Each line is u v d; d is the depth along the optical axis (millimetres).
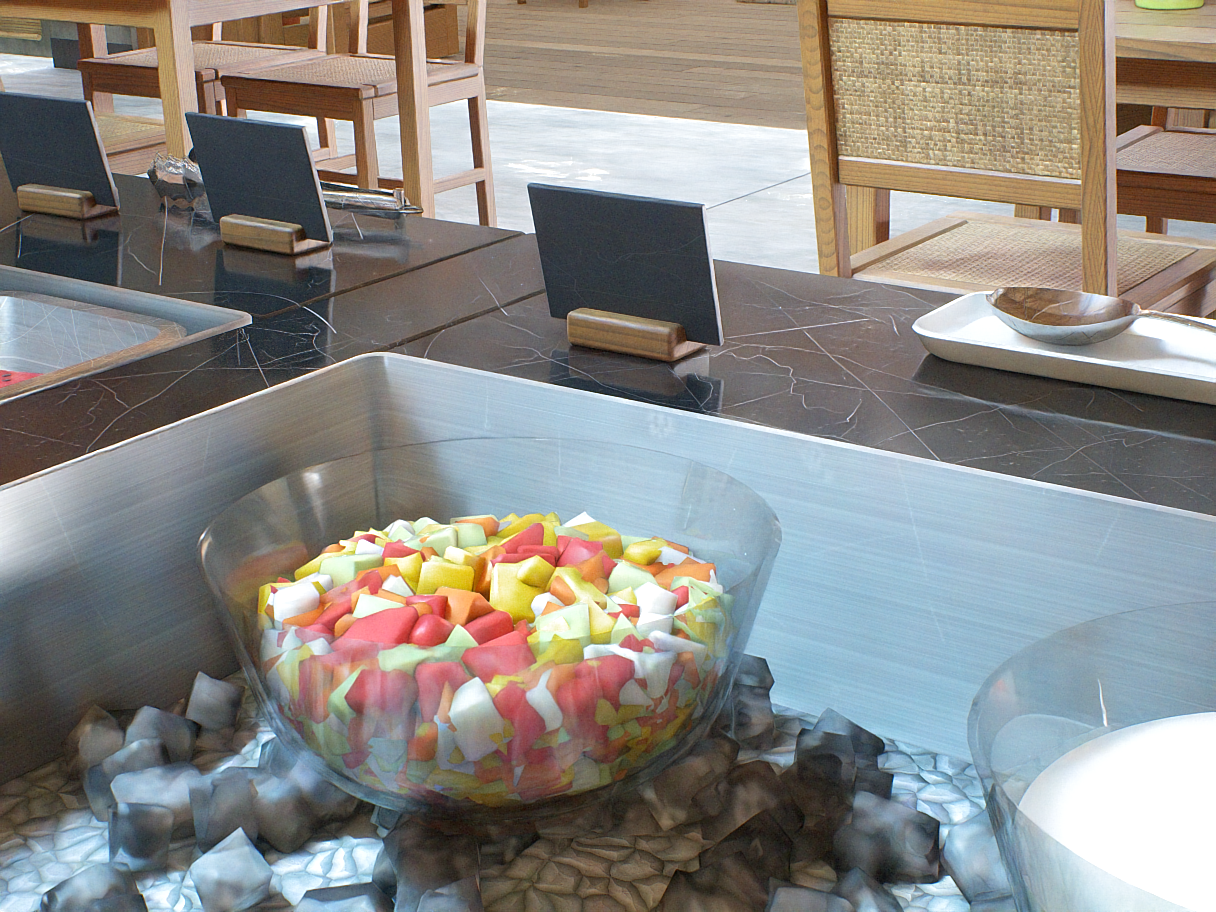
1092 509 699
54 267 1075
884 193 2916
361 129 4302
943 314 888
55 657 774
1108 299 871
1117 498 694
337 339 922
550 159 5780
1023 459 739
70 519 768
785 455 774
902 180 2491
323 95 4333
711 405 812
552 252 897
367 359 892
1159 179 3175
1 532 742
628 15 8975
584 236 880
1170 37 2550
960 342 845
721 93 6819
